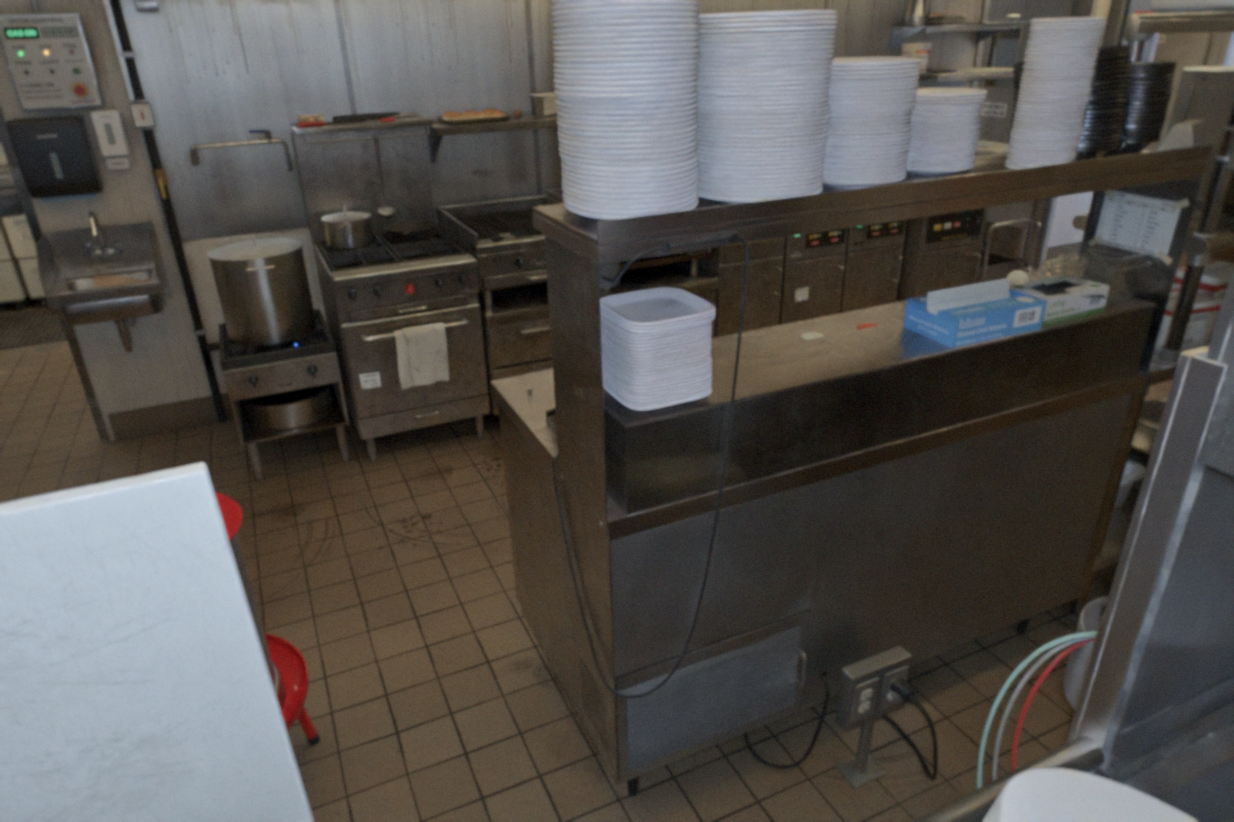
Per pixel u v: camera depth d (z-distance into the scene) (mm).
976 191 1637
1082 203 6320
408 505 3402
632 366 1487
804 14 1377
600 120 1317
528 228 3865
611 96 1282
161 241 3791
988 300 1926
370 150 3846
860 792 2069
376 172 3895
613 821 2014
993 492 2054
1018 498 2110
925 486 1931
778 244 4190
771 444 1674
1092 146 1824
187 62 3563
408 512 3352
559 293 1550
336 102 3868
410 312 3497
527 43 4129
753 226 1447
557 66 1361
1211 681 1188
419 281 3460
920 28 4797
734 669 1882
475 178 4281
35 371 4944
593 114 1317
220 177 3786
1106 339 2013
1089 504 2264
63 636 590
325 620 2744
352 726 2317
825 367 1724
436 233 3963
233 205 3853
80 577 570
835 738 2228
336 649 2611
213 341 4054
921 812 2012
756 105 1427
